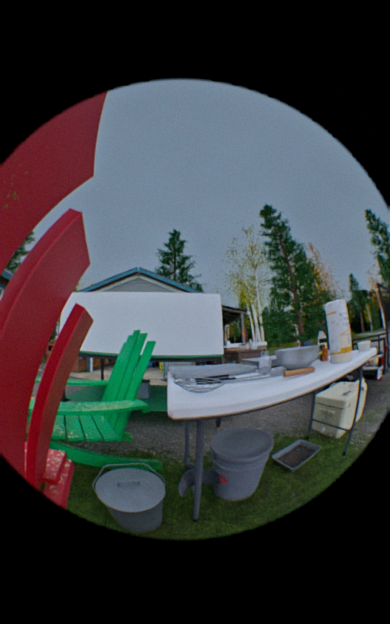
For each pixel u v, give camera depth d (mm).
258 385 412
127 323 1503
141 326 1509
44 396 124
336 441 474
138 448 920
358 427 435
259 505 264
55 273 103
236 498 349
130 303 1557
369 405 573
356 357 400
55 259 94
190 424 1429
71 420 622
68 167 55
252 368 646
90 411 501
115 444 922
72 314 166
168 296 1611
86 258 152
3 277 2324
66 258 110
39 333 107
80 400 1306
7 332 60
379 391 629
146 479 371
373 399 600
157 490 314
